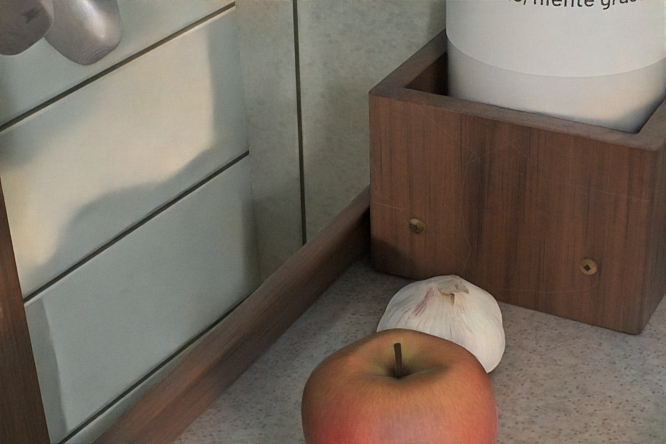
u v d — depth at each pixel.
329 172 0.866
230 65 0.853
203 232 0.867
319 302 0.656
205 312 0.887
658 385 0.593
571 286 0.628
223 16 0.837
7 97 0.706
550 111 0.614
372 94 0.634
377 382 0.492
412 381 0.494
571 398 0.588
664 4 0.605
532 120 0.606
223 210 0.880
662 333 0.626
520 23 0.599
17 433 0.697
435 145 0.629
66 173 0.754
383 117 0.636
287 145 0.872
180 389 0.565
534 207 0.619
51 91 0.731
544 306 0.640
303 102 0.852
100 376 0.814
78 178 0.763
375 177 0.652
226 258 0.893
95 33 0.382
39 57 0.718
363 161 0.850
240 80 0.865
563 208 0.613
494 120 0.610
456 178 0.632
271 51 0.847
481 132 0.615
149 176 0.813
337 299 0.658
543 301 0.639
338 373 0.501
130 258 0.814
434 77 0.669
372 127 0.641
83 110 0.754
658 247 0.618
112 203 0.791
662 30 0.611
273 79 0.855
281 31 0.837
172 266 0.849
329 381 0.501
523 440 0.565
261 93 0.864
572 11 0.590
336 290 0.664
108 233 0.793
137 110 0.791
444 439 0.486
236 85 0.863
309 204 0.884
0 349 0.674
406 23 0.795
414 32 0.795
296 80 0.848
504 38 0.606
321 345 0.626
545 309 0.640
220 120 0.857
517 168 0.615
